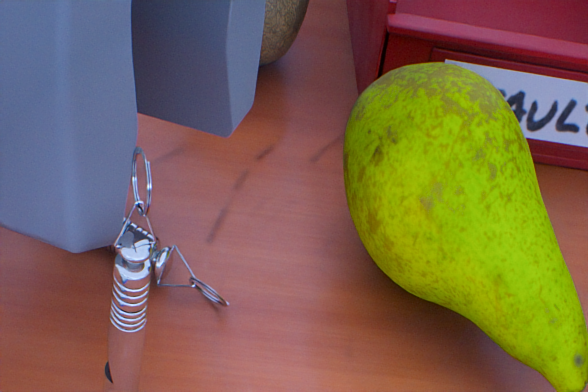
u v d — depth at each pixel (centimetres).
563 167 52.3
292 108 50.9
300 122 50.5
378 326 44.9
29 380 40.4
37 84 34.9
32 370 40.6
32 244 43.8
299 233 46.8
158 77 42.3
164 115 43.2
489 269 42.2
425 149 42.2
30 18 34.3
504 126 42.8
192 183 47.2
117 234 38.2
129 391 38.7
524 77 49.7
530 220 42.4
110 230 37.9
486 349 45.3
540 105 50.4
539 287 42.0
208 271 44.7
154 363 41.8
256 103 50.6
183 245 45.2
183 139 48.5
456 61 49.1
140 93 43.3
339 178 49.0
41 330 41.6
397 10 55.5
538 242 42.3
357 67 52.5
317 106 51.3
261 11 41.0
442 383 44.0
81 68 34.7
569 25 57.6
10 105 35.8
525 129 50.9
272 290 44.8
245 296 44.4
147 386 41.2
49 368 40.8
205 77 41.1
